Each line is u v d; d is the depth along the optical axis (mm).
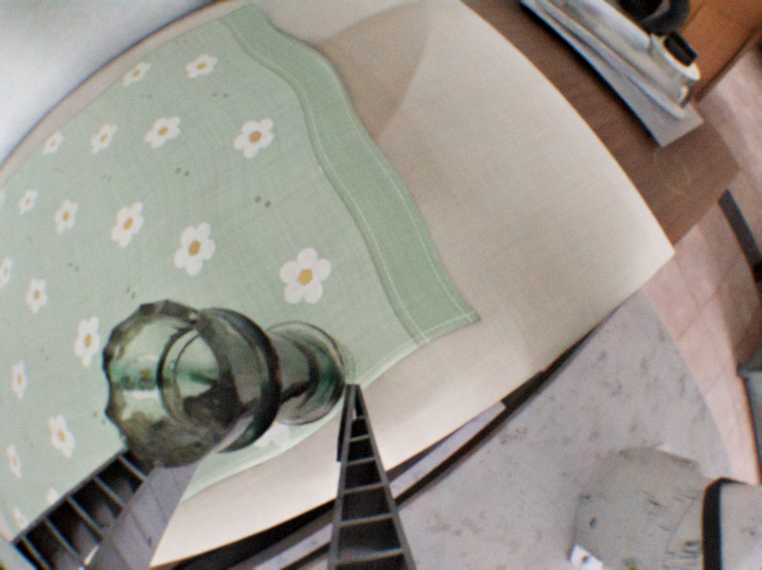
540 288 220
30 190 214
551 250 227
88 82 252
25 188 214
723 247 1174
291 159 230
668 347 354
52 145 227
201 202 219
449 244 223
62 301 194
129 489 62
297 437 187
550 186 239
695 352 1044
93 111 237
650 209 256
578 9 258
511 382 207
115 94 242
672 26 198
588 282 224
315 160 230
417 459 645
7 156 233
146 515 53
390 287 212
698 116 281
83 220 210
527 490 309
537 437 323
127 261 205
